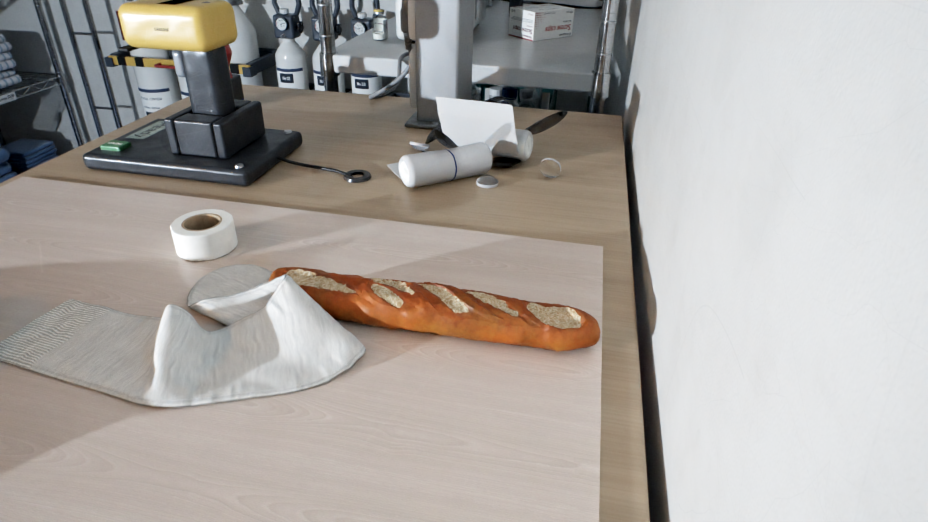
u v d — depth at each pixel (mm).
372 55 1030
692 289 324
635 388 388
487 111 675
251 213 585
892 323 127
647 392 425
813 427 158
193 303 436
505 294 474
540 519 300
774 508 176
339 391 376
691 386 298
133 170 661
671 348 360
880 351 130
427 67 794
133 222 564
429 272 499
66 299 454
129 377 376
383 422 354
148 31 611
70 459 325
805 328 171
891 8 144
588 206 621
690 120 392
